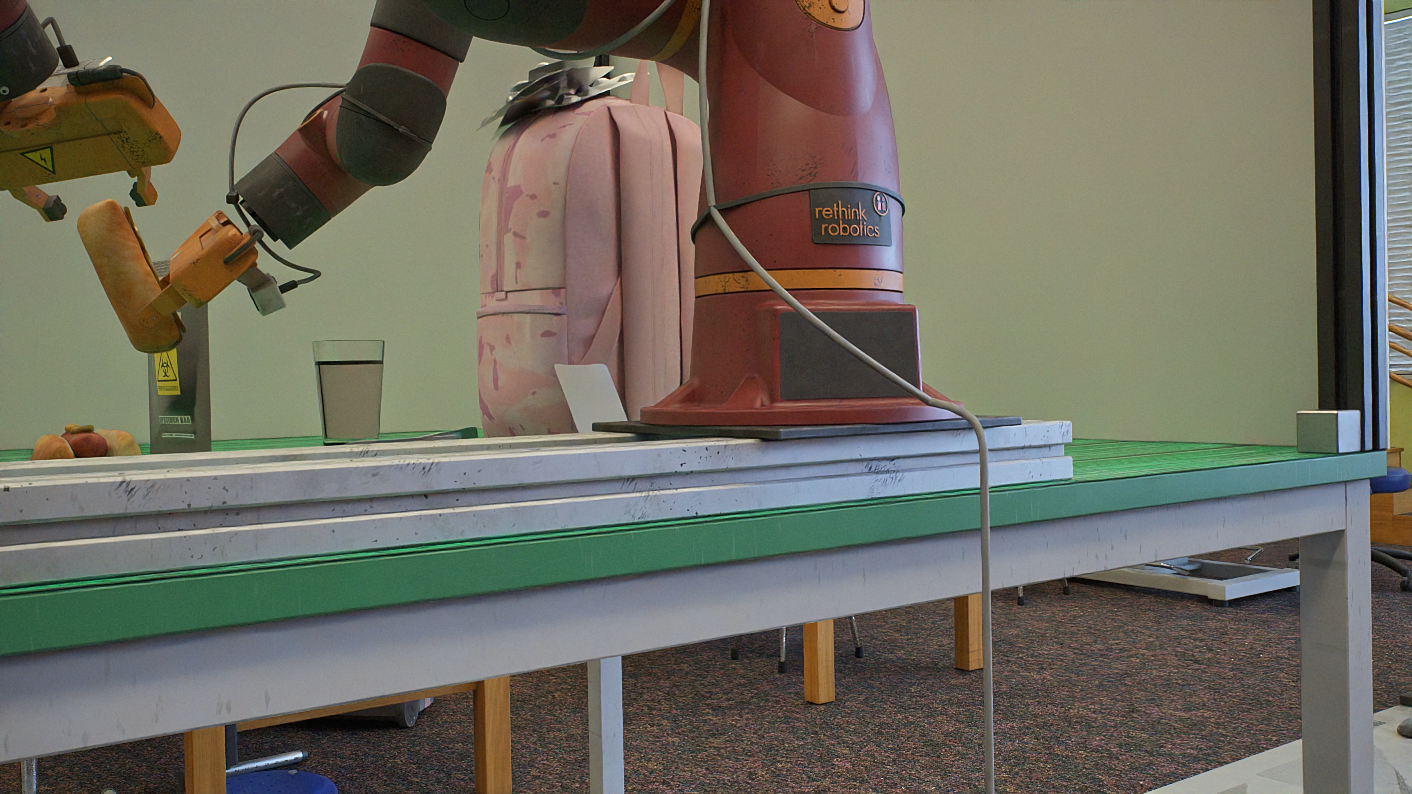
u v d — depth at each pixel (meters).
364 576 0.546
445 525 0.581
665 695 3.730
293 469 0.540
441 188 1.960
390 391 1.910
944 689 3.732
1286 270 1.154
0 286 1.603
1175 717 3.382
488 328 1.038
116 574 0.498
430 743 3.284
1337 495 1.054
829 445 0.721
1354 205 1.063
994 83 1.429
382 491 0.563
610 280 1.048
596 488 0.637
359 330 1.882
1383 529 6.565
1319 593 1.083
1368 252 1.066
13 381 1.611
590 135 1.036
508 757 2.848
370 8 1.893
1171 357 1.253
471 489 0.590
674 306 1.103
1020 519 0.801
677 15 0.816
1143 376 1.280
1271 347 1.168
